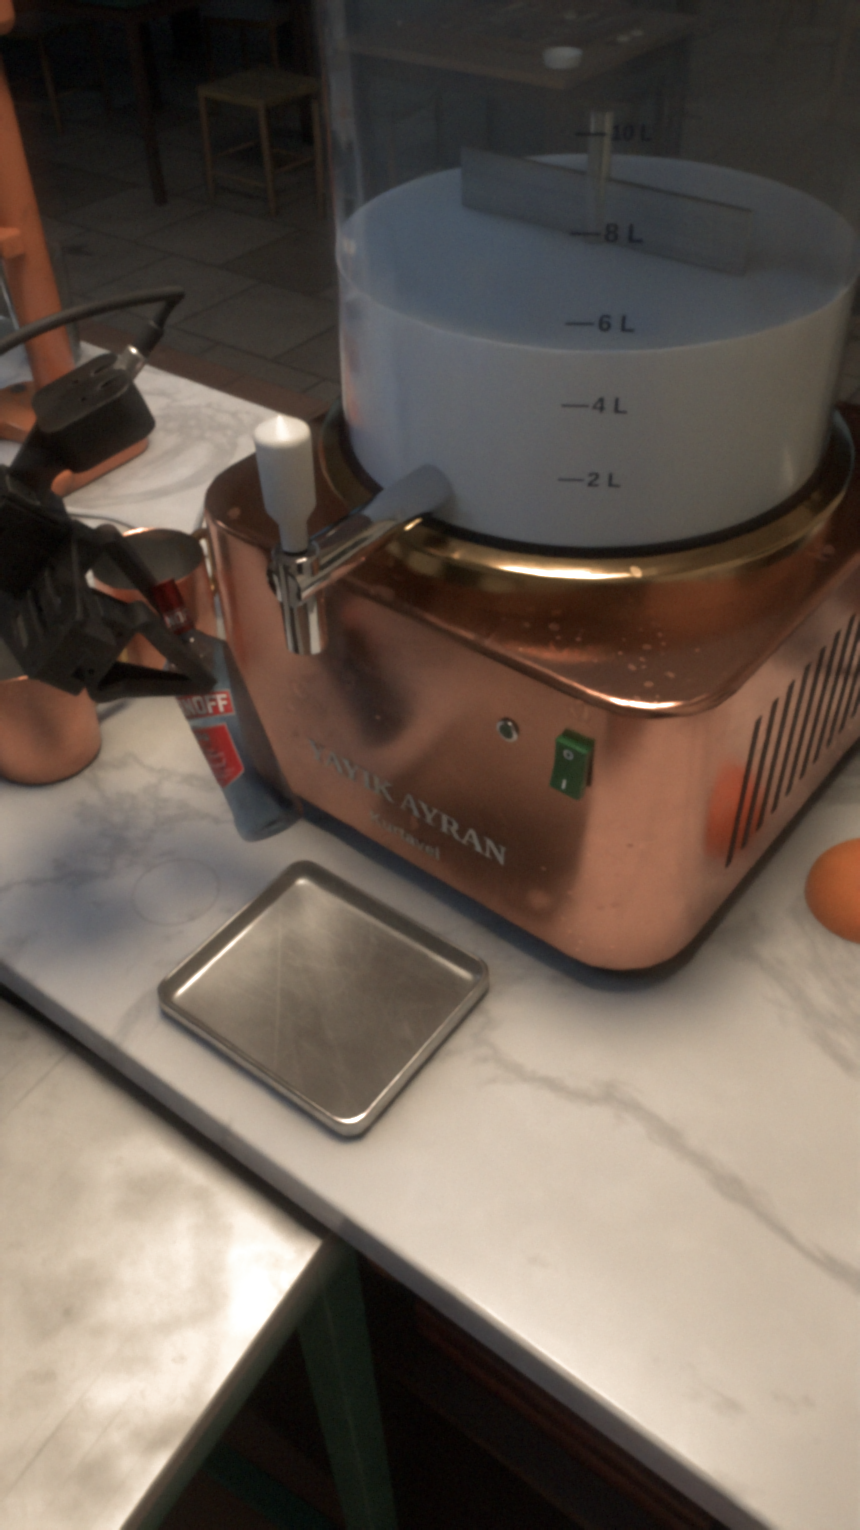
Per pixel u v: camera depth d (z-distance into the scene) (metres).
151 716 0.887
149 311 3.654
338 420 0.700
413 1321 0.976
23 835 0.803
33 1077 0.727
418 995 0.698
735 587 0.606
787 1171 0.618
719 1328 0.563
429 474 0.590
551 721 0.588
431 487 0.587
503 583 0.597
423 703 0.647
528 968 0.714
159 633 0.608
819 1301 0.570
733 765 0.614
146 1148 0.692
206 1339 0.614
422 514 0.586
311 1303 0.669
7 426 1.180
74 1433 0.583
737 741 0.602
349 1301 0.721
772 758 0.667
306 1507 1.208
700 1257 0.587
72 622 0.556
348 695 0.689
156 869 0.778
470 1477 1.251
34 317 1.104
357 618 0.642
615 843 0.616
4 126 1.000
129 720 0.885
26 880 0.774
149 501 1.105
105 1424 0.586
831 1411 0.536
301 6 4.488
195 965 0.712
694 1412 0.537
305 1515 1.203
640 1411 0.538
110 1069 0.730
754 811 0.685
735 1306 0.570
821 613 0.623
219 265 3.902
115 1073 0.728
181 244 4.042
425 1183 0.618
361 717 0.693
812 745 0.727
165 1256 0.646
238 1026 0.685
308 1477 1.352
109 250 4.019
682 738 0.566
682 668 0.573
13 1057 0.738
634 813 0.599
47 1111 0.710
